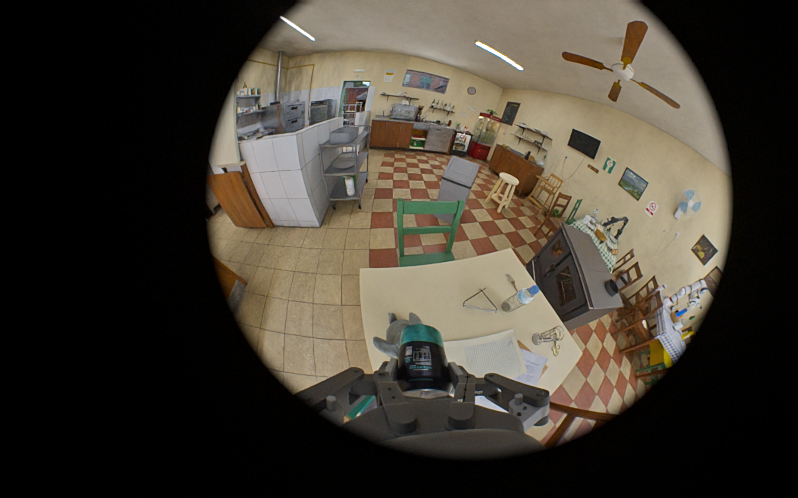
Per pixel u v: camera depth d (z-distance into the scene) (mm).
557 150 2825
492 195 2598
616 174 1660
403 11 604
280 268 409
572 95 2129
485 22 876
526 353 287
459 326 373
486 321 411
